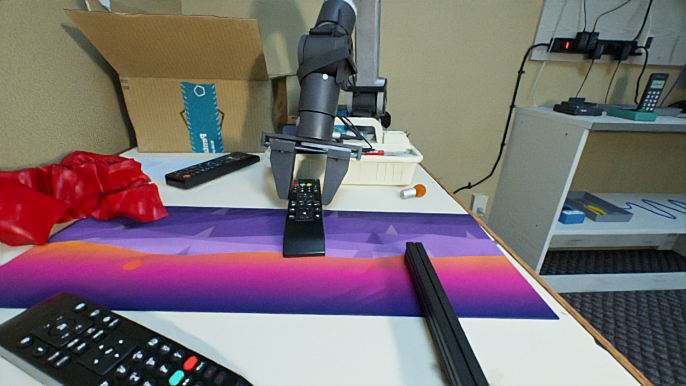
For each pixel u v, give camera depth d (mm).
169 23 513
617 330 1181
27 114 536
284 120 1002
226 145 706
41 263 305
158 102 653
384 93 714
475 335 243
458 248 356
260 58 599
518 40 1263
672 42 1296
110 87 747
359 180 537
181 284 283
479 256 342
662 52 1309
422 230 393
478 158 1461
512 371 215
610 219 1263
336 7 435
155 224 385
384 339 237
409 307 265
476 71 1300
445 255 342
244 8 1145
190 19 508
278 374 207
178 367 186
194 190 500
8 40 503
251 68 623
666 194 1601
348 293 279
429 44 1243
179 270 302
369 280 297
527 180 1299
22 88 527
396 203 478
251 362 215
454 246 360
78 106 649
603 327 1193
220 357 218
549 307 271
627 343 1125
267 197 483
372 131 746
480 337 242
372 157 510
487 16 1219
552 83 1345
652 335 1164
